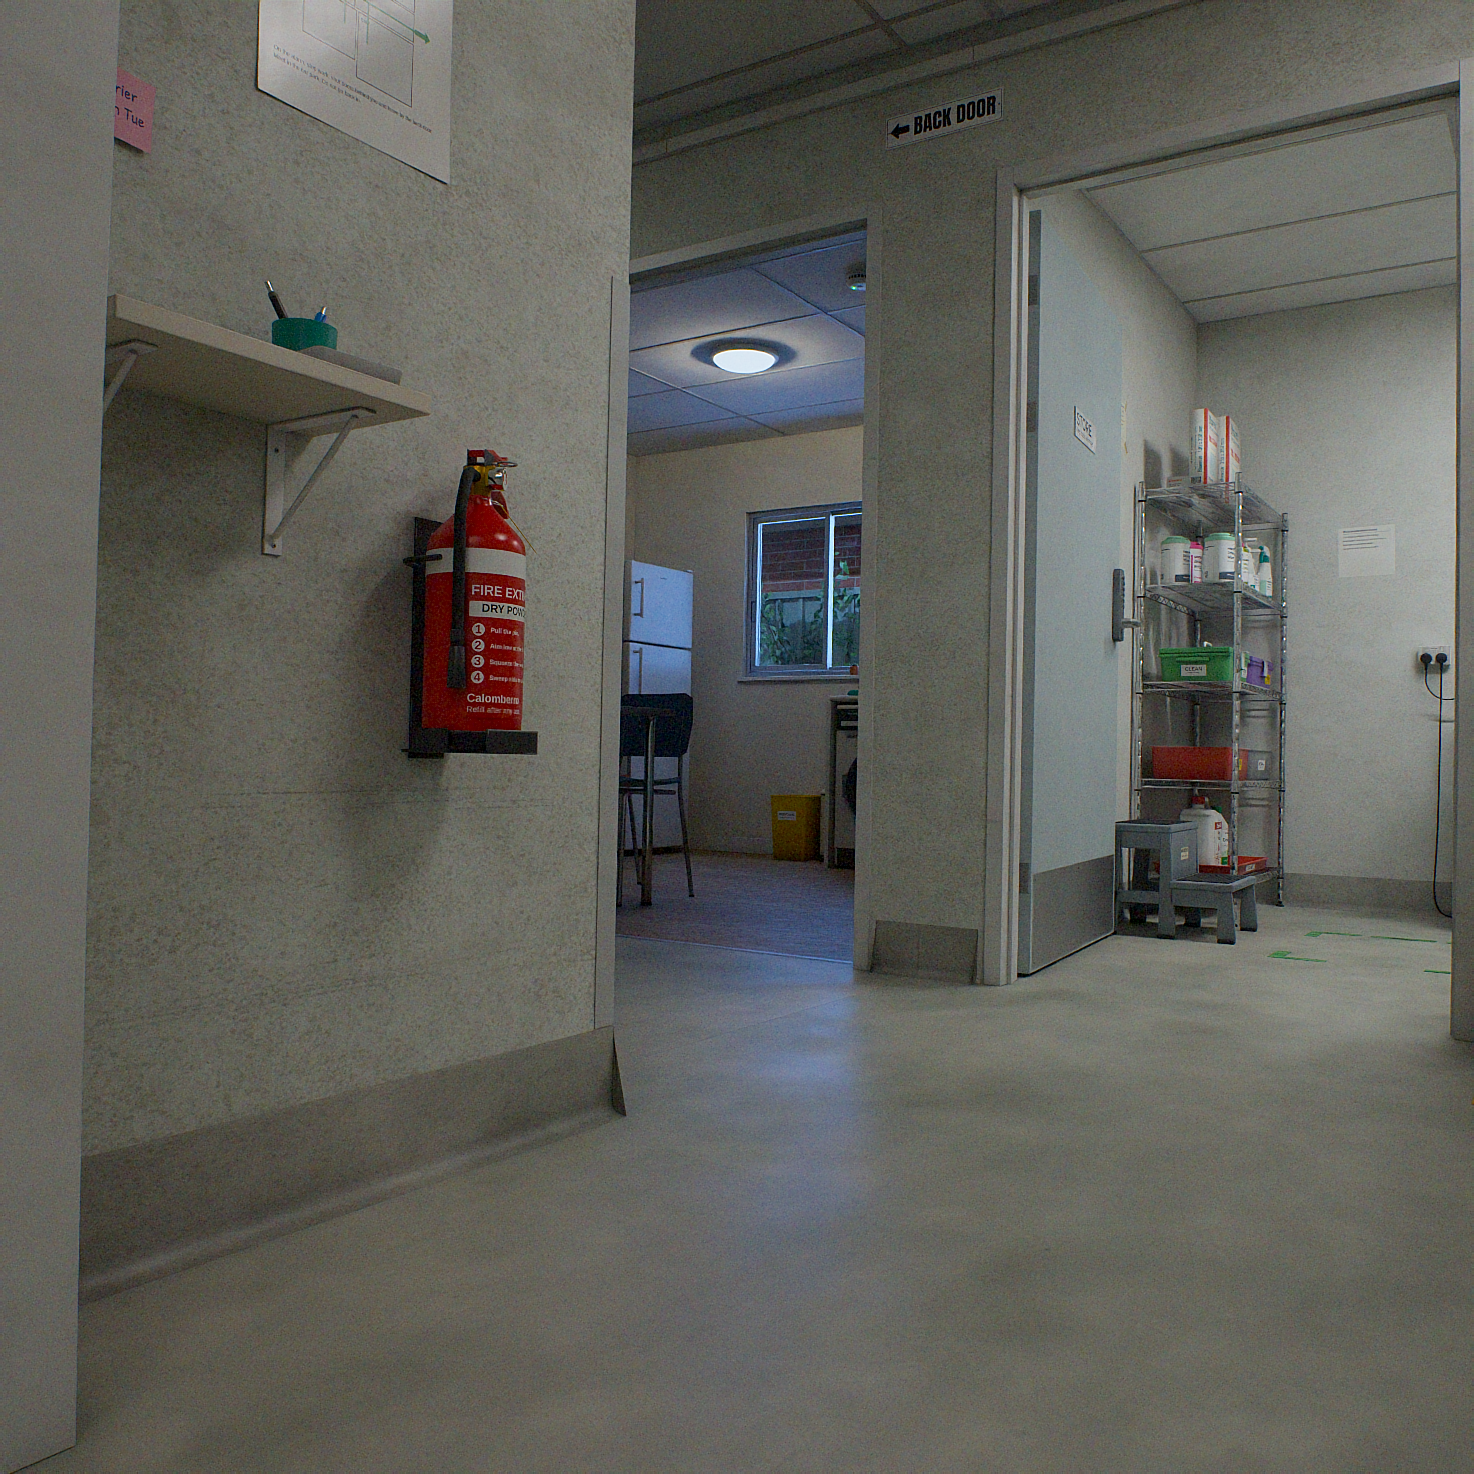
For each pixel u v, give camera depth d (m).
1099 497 4.016
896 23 3.334
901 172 3.453
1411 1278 1.401
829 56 3.501
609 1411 1.085
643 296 5.375
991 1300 1.329
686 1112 2.019
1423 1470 1.010
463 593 1.559
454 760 1.723
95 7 1.009
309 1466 0.987
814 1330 1.250
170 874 1.377
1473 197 2.693
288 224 1.494
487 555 1.583
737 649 7.791
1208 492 4.646
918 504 3.399
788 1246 1.468
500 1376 1.142
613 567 1.997
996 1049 2.512
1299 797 5.281
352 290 1.574
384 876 1.624
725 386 6.656
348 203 1.567
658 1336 1.230
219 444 1.422
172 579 1.376
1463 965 2.668
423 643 1.672
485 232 1.763
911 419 3.417
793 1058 2.402
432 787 1.691
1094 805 3.993
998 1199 1.641
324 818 1.546
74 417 1.000
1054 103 3.220
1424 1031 2.756
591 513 1.956
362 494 1.590
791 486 7.612
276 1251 1.415
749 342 5.943
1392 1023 2.839
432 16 1.675
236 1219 1.442
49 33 0.979
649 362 6.276
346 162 1.563
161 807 1.367
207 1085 1.415
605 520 1.984
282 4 1.482
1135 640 4.818
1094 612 3.969
